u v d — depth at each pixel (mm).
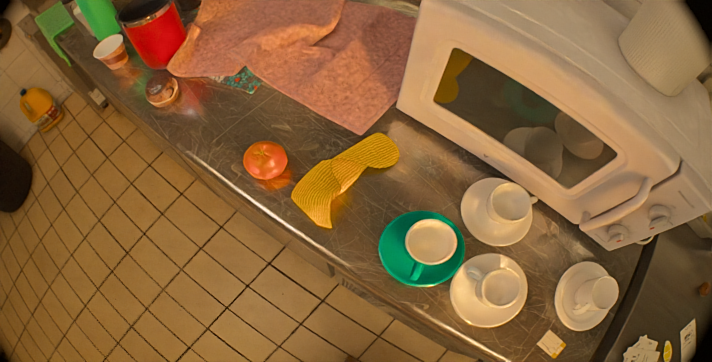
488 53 354
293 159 554
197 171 925
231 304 1246
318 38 633
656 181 304
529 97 377
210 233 1357
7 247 1258
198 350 1160
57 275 1234
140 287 1249
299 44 640
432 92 489
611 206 400
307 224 512
